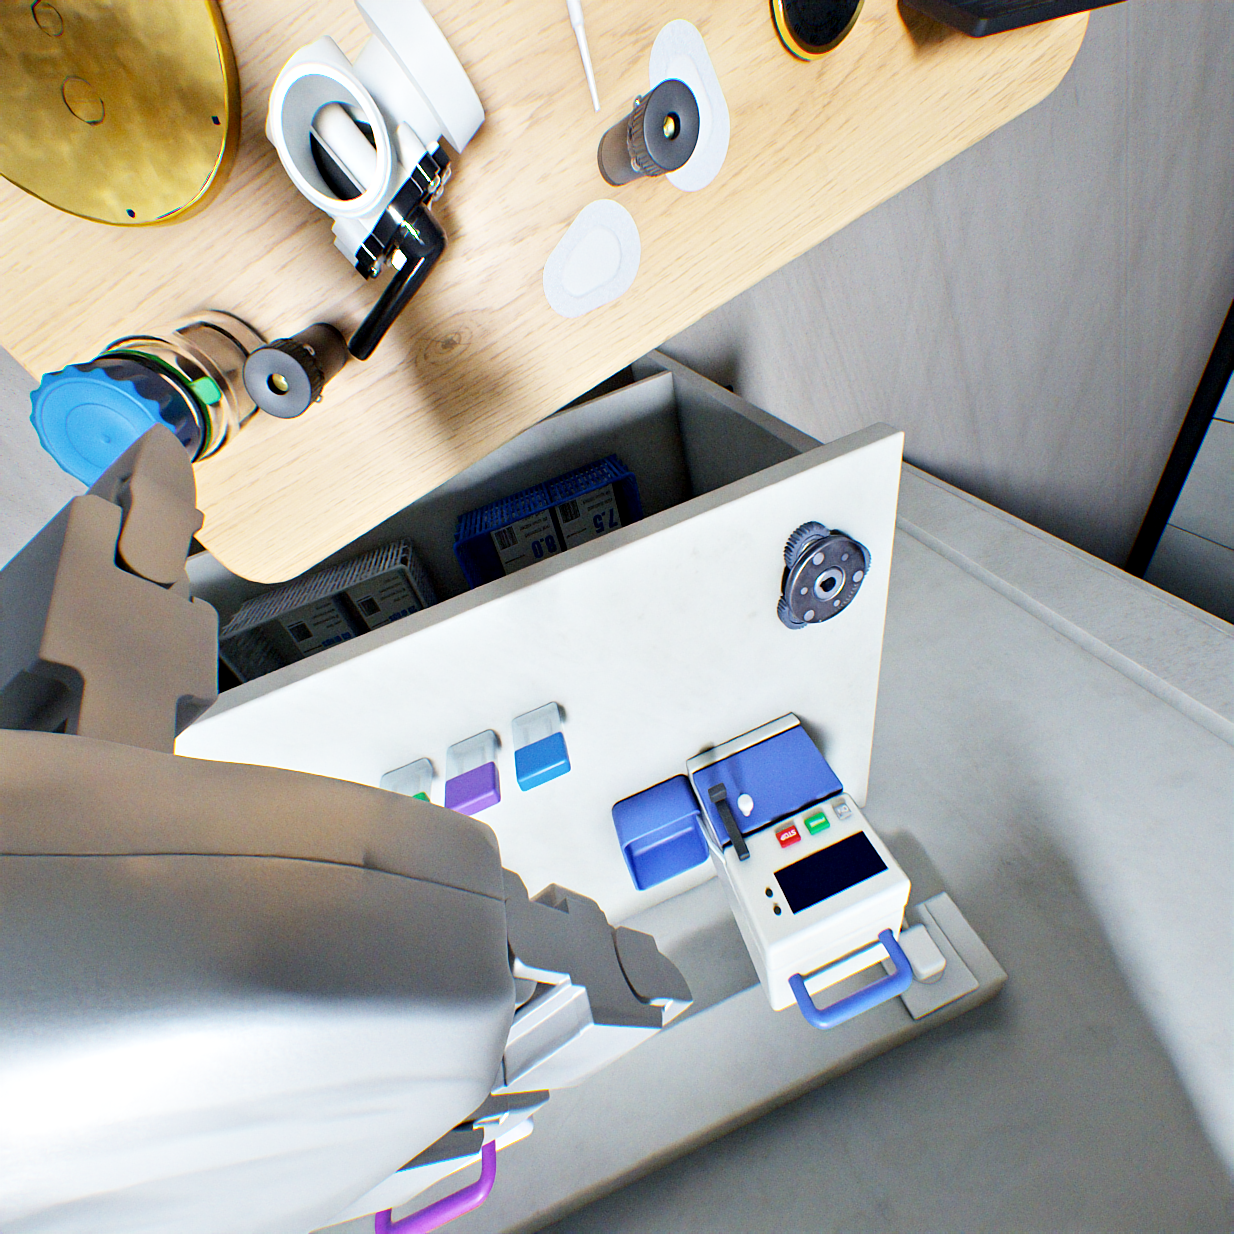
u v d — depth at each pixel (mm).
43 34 241
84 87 252
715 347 1271
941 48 357
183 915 51
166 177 274
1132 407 1754
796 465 459
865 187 388
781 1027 566
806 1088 545
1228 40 1243
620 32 309
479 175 324
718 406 782
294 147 192
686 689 538
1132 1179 462
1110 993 553
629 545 436
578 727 523
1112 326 1565
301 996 53
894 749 823
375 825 72
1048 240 1371
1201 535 1876
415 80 206
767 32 328
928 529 1151
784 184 372
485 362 377
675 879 721
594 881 668
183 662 90
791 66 340
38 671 73
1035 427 1681
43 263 291
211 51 257
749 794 541
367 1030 58
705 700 555
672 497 1079
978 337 1458
